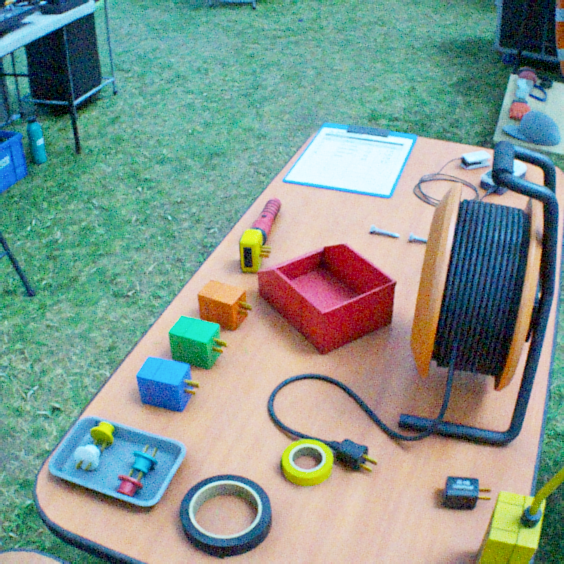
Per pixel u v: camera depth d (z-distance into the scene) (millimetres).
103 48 4737
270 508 779
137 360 1019
